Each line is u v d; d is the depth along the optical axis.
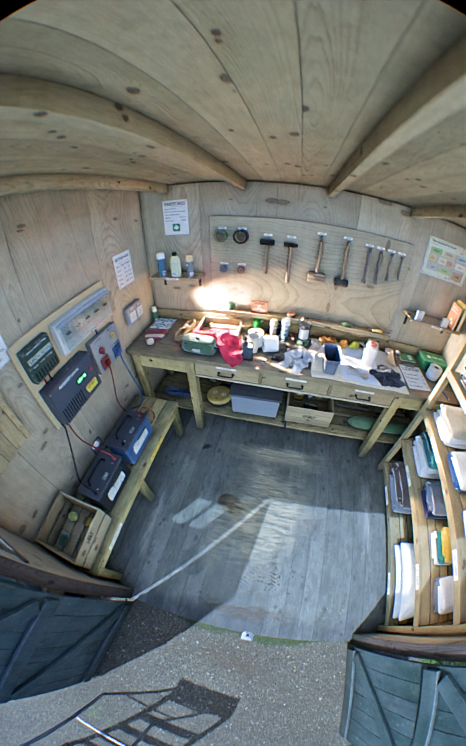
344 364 1.771
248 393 2.153
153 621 1.182
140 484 1.627
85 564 1.044
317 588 1.372
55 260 1.033
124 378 1.958
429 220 1.174
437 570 0.958
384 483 1.850
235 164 0.934
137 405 2.063
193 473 2.086
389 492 1.742
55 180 0.640
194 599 1.330
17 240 0.760
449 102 0.096
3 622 0.323
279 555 1.577
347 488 1.956
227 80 0.235
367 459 2.158
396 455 2.166
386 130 0.284
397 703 0.331
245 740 0.478
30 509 1.047
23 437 0.935
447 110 0.115
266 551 1.603
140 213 1.622
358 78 0.168
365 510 1.793
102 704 0.579
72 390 1.254
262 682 0.870
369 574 1.397
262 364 1.742
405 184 0.734
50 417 1.202
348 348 1.928
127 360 1.958
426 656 0.429
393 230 1.321
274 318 1.940
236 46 0.132
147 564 1.493
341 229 1.426
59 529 1.211
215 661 0.995
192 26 0.081
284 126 0.450
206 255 1.803
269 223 1.524
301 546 1.620
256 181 1.376
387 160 0.532
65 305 1.181
